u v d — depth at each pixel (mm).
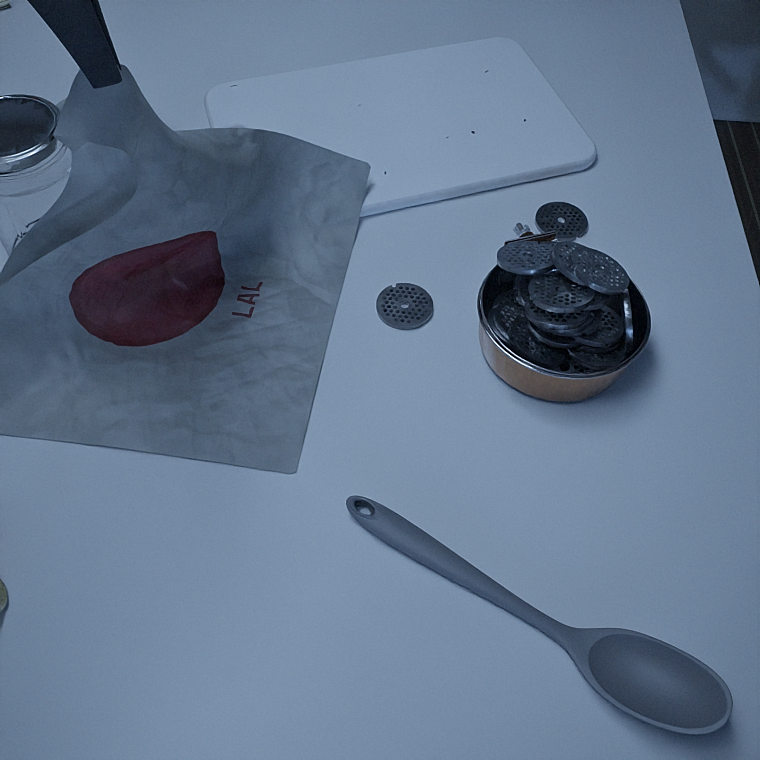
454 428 635
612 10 1012
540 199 798
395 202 771
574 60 944
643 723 508
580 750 498
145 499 591
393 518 574
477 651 532
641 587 562
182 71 910
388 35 965
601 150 846
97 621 537
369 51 943
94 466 606
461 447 625
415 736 500
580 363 632
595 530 586
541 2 1019
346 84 878
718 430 641
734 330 704
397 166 799
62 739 493
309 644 532
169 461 611
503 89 881
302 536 577
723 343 695
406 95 869
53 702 506
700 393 662
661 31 986
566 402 653
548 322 608
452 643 535
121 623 537
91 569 558
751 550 580
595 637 529
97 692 510
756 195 1922
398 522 573
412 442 627
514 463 618
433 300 715
